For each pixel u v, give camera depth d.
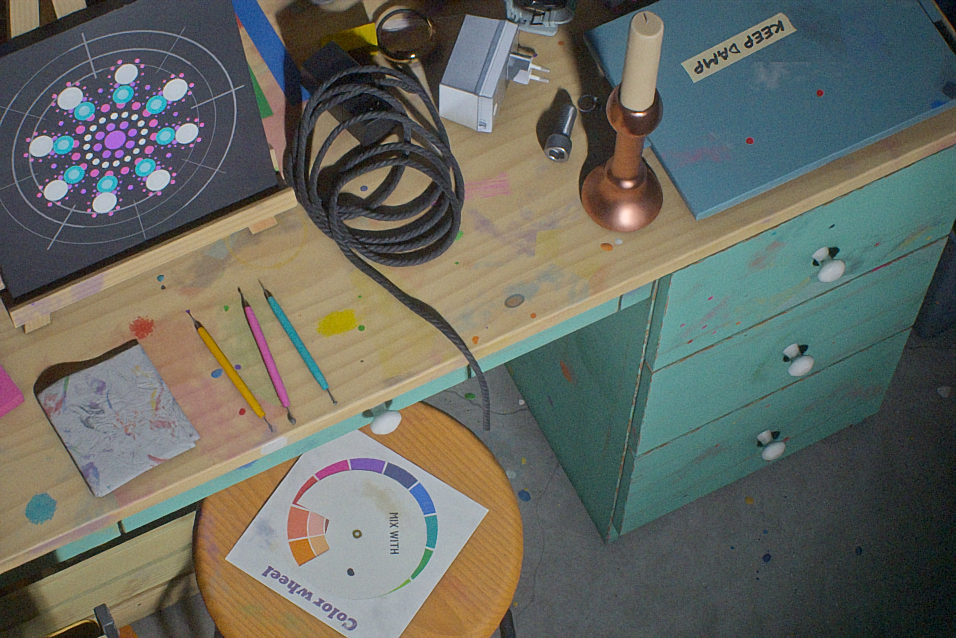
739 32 2.303
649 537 2.928
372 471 2.372
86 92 2.019
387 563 2.331
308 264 2.236
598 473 2.814
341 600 2.317
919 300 2.646
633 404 2.562
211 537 2.346
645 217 2.238
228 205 2.165
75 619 2.801
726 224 2.248
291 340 2.198
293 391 2.181
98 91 2.024
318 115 2.267
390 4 2.356
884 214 2.382
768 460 2.874
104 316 2.216
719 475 2.835
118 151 2.074
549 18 2.319
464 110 2.269
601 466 2.788
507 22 2.268
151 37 2.011
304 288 2.225
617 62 2.290
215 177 2.138
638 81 2.053
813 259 2.395
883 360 2.762
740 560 2.913
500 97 2.283
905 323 2.689
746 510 2.941
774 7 2.315
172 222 2.150
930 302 2.938
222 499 2.363
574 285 2.223
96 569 2.705
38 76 1.988
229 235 2.250
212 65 2.057
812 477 2.958
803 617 2.881
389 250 2.234
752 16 2.311
